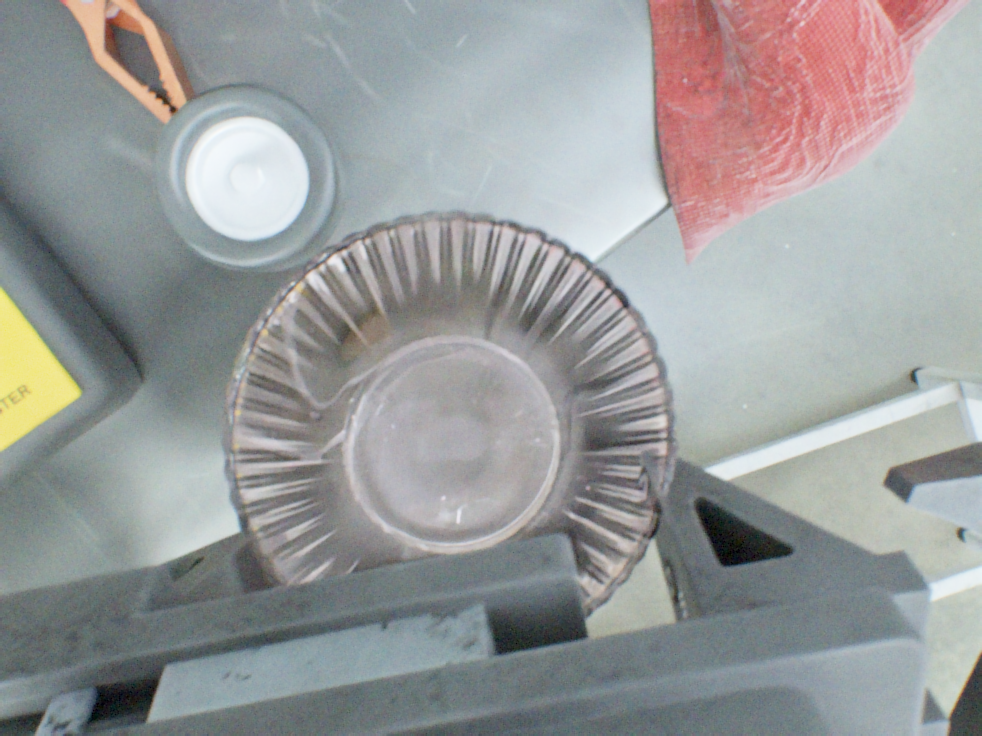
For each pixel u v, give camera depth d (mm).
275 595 104
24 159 305
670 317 1227
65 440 292
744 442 1251
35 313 273
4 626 109
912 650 85
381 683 90
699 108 307
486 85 308
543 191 313
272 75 305
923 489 157
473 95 309
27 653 104
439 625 99
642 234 1212
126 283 311
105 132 305
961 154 1219
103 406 283
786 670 85
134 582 111
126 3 283
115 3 283
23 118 303
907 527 1275
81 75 303
